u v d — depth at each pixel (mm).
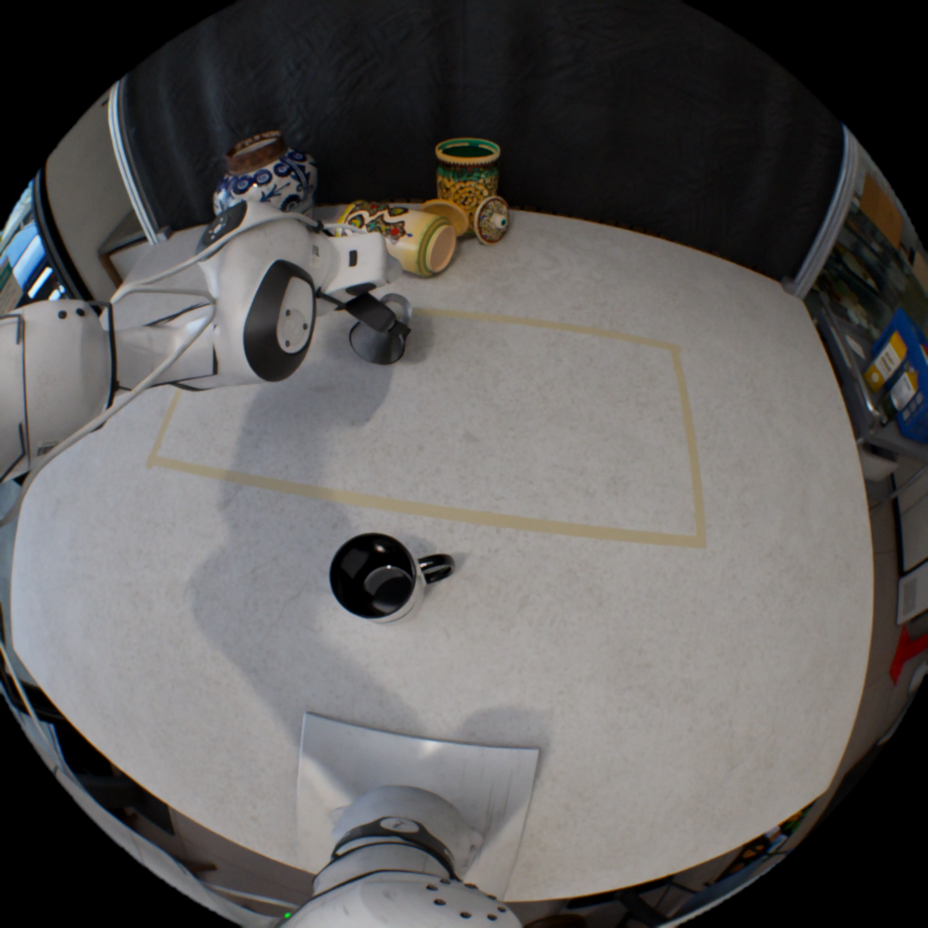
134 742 373
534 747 419
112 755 344
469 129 688
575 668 467
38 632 416
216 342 327
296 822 351
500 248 786
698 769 386
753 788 345
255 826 346
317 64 501
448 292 726
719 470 580
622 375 651
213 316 294
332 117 647
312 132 687
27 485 133
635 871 306
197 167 722
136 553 516
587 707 444
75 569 492
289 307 338
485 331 685
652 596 503
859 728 861
